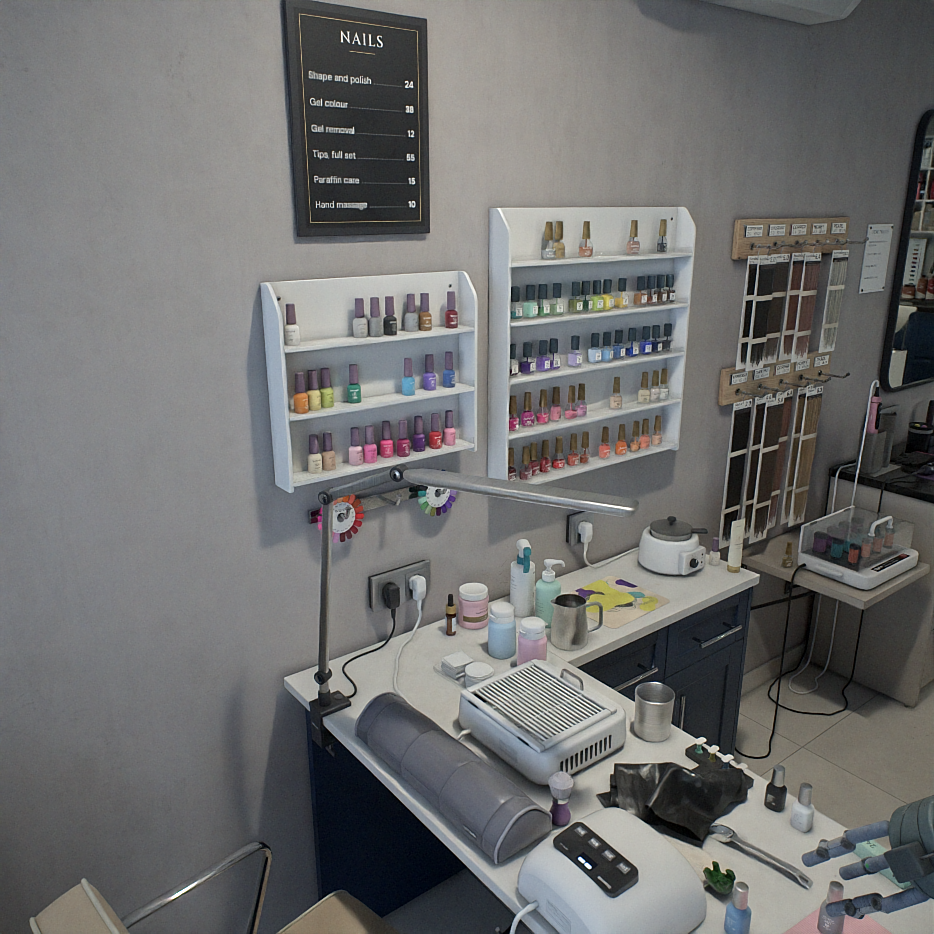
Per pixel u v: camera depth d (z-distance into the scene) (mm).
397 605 1861
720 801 1356
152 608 1555
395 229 1667
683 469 2488
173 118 1372
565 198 1943
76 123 1287
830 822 1348
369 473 1786
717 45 2137
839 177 2629
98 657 1513
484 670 1708
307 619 1777
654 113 2056
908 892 918
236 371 1545
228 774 1748
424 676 1762
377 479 1434
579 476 2207
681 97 2101
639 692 1579
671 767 1380
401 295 1714
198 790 1712
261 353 1567
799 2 2098
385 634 1922
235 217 1475
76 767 1537
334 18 1486
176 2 1334
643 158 2069
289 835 1889
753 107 2285
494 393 1916
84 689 1511
